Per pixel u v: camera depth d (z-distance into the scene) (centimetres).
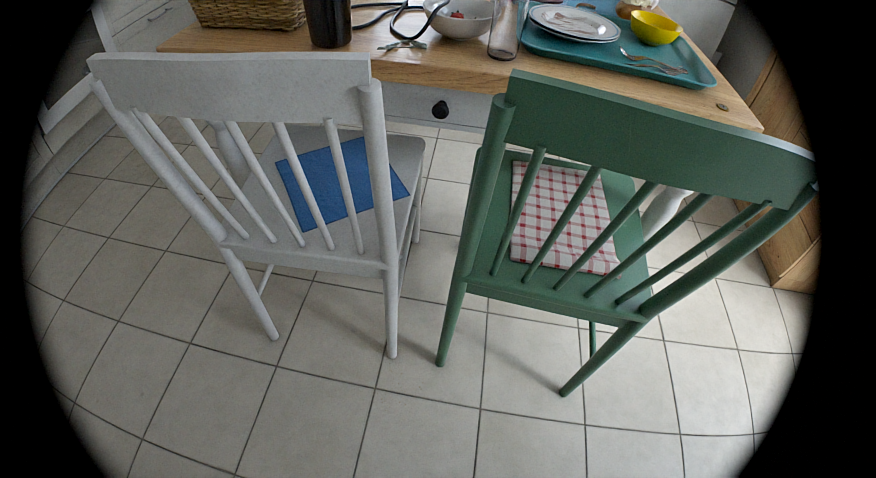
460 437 89.3
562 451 87.2
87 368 93.0
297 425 89.3
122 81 37.4
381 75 61.5
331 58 33.9
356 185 82.8
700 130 29.7
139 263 118.8
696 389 97.2
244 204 58.7
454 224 136.2
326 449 86.1
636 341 107.5
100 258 119.1
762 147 29.2
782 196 32.8
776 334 108.3
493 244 73.2
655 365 102.4
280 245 71.0
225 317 107.9
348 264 70.4
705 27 176.8
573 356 104.2
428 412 93.1
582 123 33.6
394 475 83.0
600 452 86.9
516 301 71.7
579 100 32.1
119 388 90.8
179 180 55.9
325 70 34.6
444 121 70.9
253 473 81.1
